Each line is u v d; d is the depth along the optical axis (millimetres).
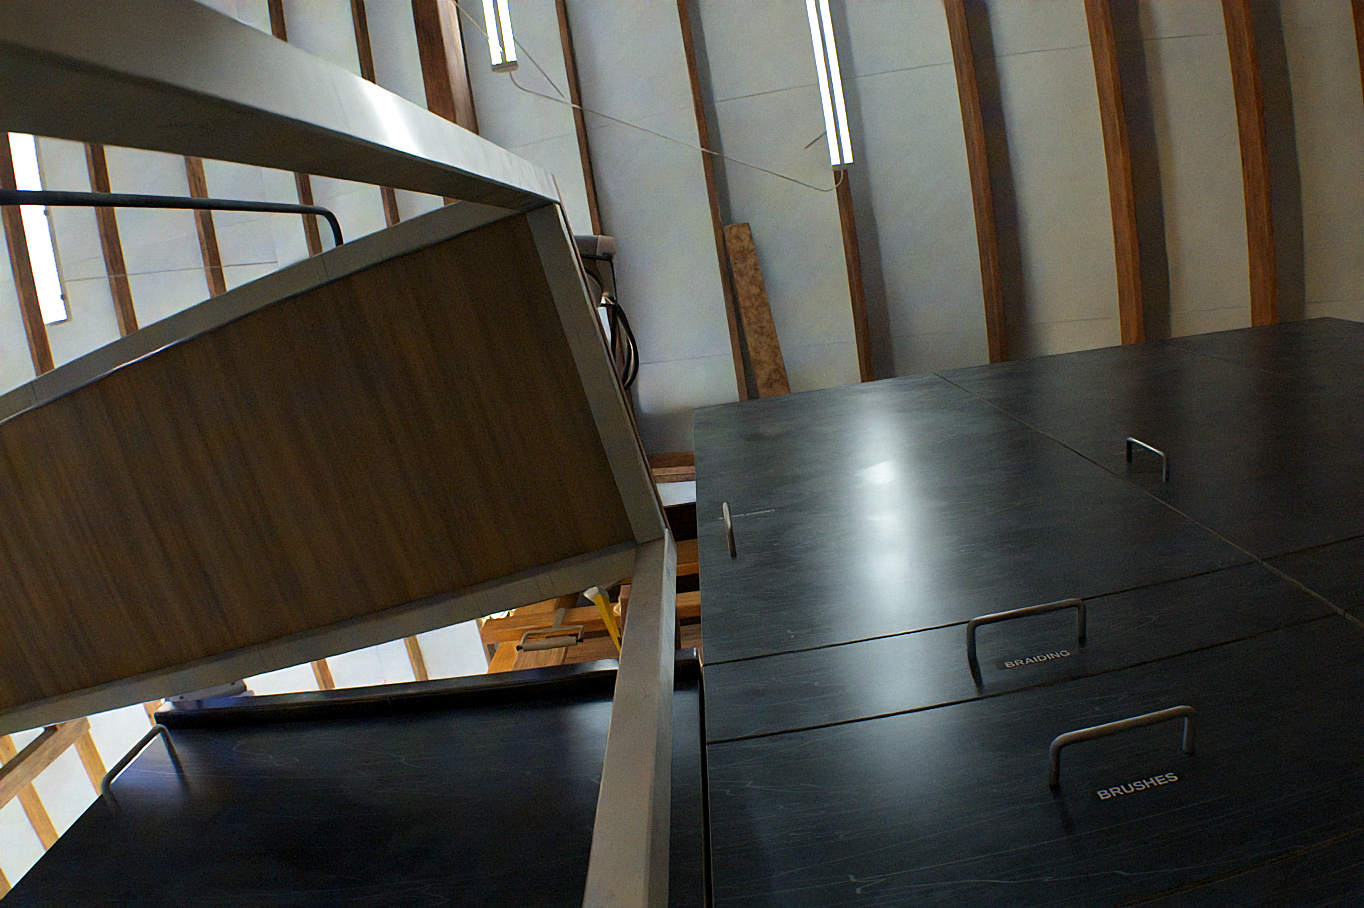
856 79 3602
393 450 688
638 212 4090
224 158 195
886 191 3707
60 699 729
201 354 666
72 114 126
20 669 742
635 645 506
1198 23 3071
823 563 954
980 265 3663
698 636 2143
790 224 3884
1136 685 602
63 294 2833
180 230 4623
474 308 661
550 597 694
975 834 485
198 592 719
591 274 958
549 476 695
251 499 698
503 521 704
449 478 695
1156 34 3144
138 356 641
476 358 671
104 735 4943
